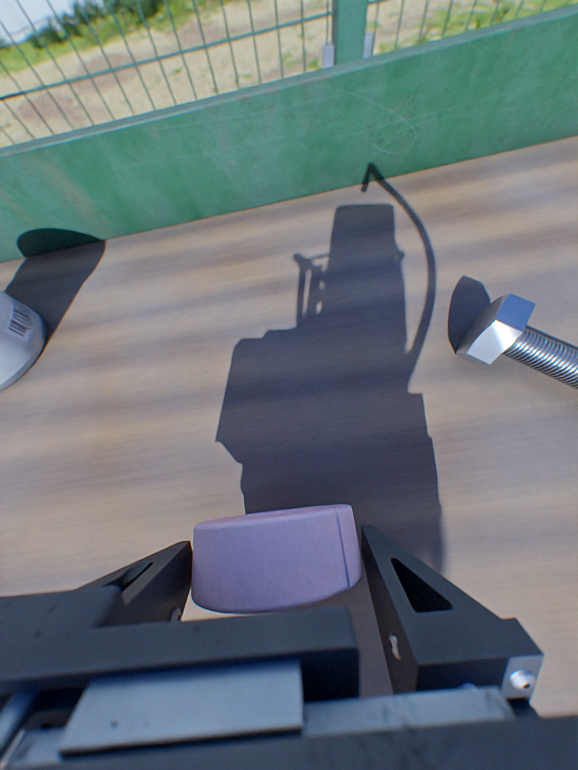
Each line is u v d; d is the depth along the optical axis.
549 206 0.215
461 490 0.140
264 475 0.156
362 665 0.117
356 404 0.167
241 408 0.176
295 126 0.211
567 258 0.192
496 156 0.250
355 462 0.152
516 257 0.198
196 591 0.087
